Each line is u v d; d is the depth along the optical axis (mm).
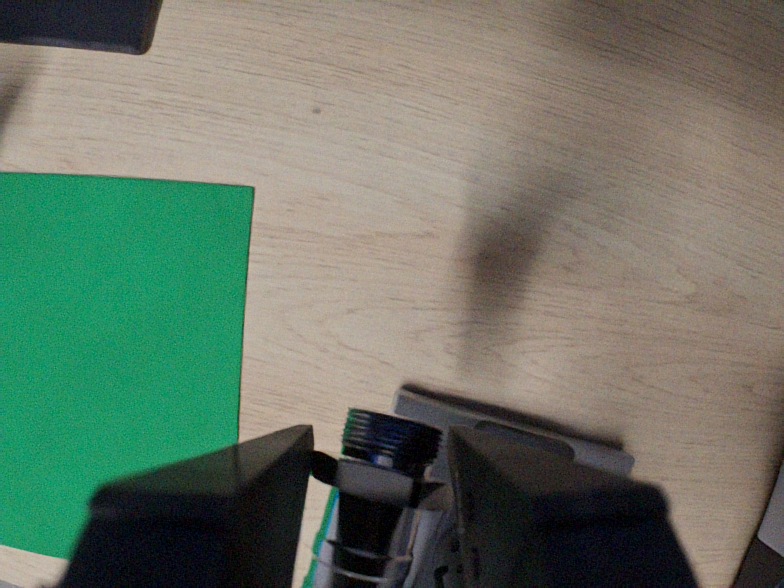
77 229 289
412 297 310
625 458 312
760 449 340
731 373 331
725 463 338
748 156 318
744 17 309
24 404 295
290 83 293
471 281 311
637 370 325
